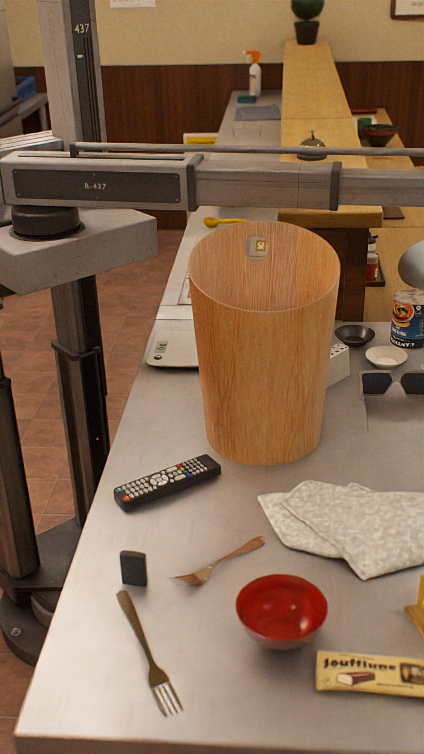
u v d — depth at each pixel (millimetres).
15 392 3481
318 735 979
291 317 1318
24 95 4703
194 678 1058
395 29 4656
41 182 1683
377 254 2663
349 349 1867
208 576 1216
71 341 2099
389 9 4609
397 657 1061
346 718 999
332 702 1020
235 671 1066
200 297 1357
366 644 1101
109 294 4398
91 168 1650
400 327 1840
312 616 1111
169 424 1603
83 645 1111
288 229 1495
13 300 4358
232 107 4424
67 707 1024
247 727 991
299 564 1241
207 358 1412
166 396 1699
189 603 1175
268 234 1509
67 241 1711
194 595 1189
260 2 4642
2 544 2217
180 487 1405
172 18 4717
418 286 2102
